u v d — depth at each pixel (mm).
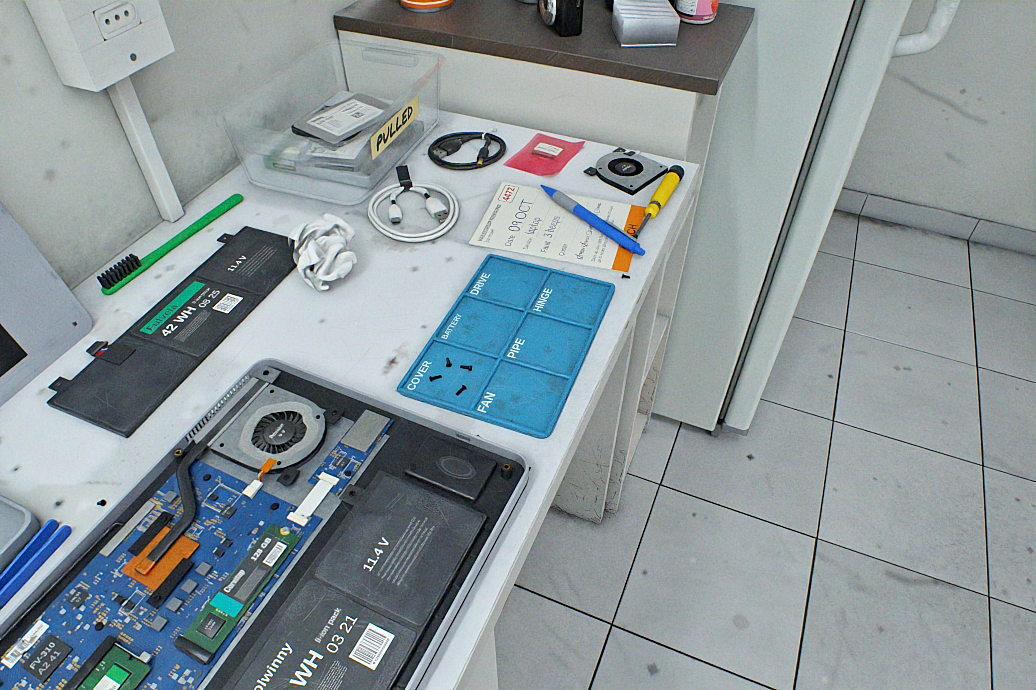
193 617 368
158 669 348
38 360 508
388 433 461
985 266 1791
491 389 497
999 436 1392
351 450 448
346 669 345
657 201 650
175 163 647
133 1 514
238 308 552
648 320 915
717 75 670
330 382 482
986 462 1346
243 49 684
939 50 1607
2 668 346
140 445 463
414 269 597
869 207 1930
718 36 741
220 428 454
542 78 741
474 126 780
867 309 1669
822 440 1389
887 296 1704
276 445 447
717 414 1327
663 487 1312
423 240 620
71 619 366
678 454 1366
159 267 601
